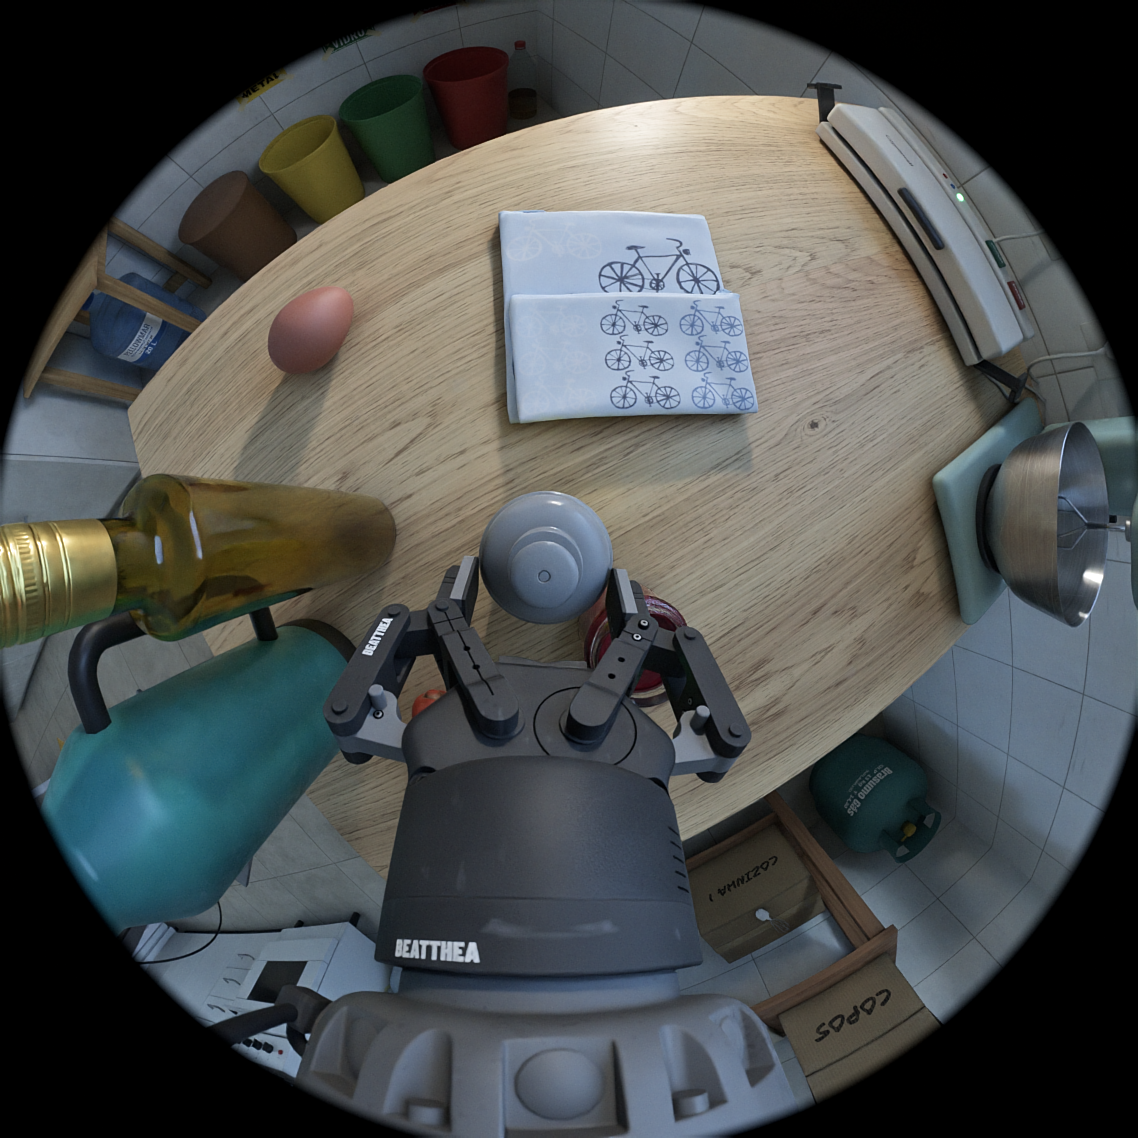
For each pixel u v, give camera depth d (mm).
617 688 126
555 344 266
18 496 412
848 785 994
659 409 274
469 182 251
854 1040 344
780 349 287
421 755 102
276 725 181
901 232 256
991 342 238
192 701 141
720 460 298
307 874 1184
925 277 269
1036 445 200
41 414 427
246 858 131
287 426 275
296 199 703
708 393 275
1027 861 487
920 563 321
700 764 121
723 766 123
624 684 128
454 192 252
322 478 283
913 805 818
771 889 856
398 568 296
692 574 309
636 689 249
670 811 86
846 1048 337
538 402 269
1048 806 434
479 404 283
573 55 552
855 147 217
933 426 303
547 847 63
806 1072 330
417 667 307
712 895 947
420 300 268
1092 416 227
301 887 1195
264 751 163
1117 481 165
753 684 325
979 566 296
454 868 61
